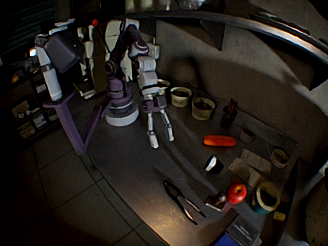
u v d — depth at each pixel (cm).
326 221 12.5
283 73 40.8
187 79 79.9
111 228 96.0
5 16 78.8
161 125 66.3
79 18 137.5
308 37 16.3
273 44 38.6
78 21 137.9
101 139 58.9
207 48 61.7
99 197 117.6
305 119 39.4
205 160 51.5
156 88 33.6
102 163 49.7
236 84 59.9
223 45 55.2
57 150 156.5
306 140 41.2
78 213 101.9
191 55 70.2
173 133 62.5
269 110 52.3
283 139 50.0
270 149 53.9
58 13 151.0
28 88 127.7
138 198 40.4
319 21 17.9
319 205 18.7
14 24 100.2
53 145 162.2
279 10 28.9
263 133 57.6
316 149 37.4
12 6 78.9
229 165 49.2
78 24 149.7
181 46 71.6
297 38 17.3
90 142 57.3
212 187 42.9
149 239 91.1
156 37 80.2
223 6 44.5
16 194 97.2
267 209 29.9
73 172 135.4
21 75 122.1
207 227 32.8
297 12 23.6
